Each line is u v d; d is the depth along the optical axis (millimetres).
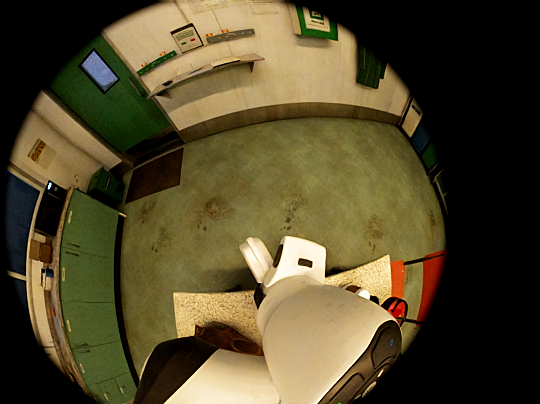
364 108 983
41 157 665
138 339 1128
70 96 576
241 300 384
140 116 1311
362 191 978
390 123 952
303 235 1061
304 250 165
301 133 1360
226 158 1515
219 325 374
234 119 1515
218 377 64
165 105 1218
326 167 1162
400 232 707
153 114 1339
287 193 1205
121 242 1614
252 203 1270
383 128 1010
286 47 611
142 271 1381
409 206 696
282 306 95
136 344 1110
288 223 1127
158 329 1122
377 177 942
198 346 94
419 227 573
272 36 522
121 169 2014
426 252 441
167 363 65
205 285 1158
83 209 1070
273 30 454
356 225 927
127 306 1302
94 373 425
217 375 66
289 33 446
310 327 55
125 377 724
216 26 452
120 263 1518
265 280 170
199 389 52
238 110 1397
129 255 1505
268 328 88
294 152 1309
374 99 764
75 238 932
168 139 1755
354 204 980
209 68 742
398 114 695
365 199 949
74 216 950
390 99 581
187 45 596
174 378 56
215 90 1139
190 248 1304
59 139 903
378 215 861
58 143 904
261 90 1141
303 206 1129
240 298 387
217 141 1647
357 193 993
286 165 1290
